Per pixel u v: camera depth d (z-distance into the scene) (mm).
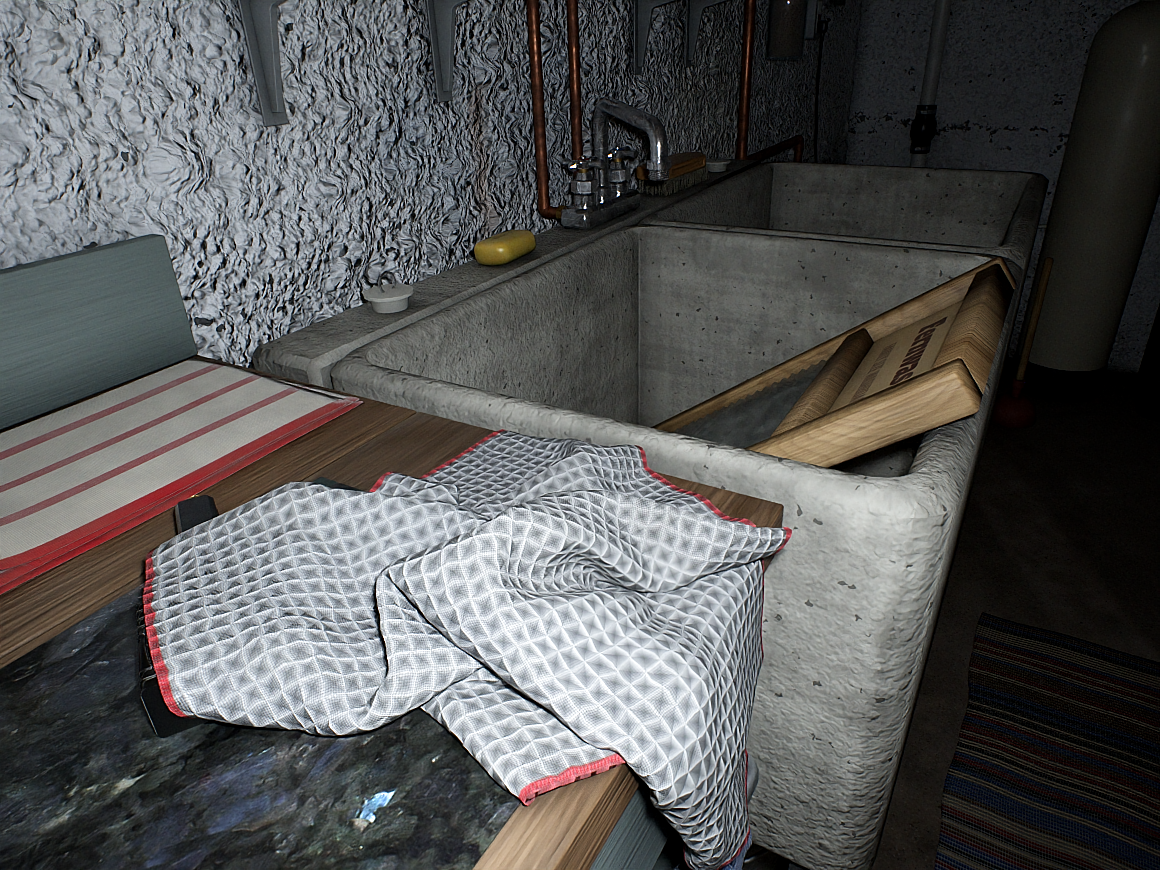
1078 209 2231
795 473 481
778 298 1032
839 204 1521
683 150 1607
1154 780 1234
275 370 707
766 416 744
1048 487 2018
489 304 831
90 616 382
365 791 287
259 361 714
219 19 694
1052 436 2259
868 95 2679
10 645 367
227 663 305
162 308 667
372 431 554
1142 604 1608
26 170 590
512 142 1103
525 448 516
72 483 489
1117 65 2051
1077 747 1293
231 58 713
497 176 1097
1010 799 1212
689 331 1123
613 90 1314
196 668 303
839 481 469
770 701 562
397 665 302
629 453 480
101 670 349
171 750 307
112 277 625
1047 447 2203
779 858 1053
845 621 499
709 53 1619
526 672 296
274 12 698
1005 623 1560
